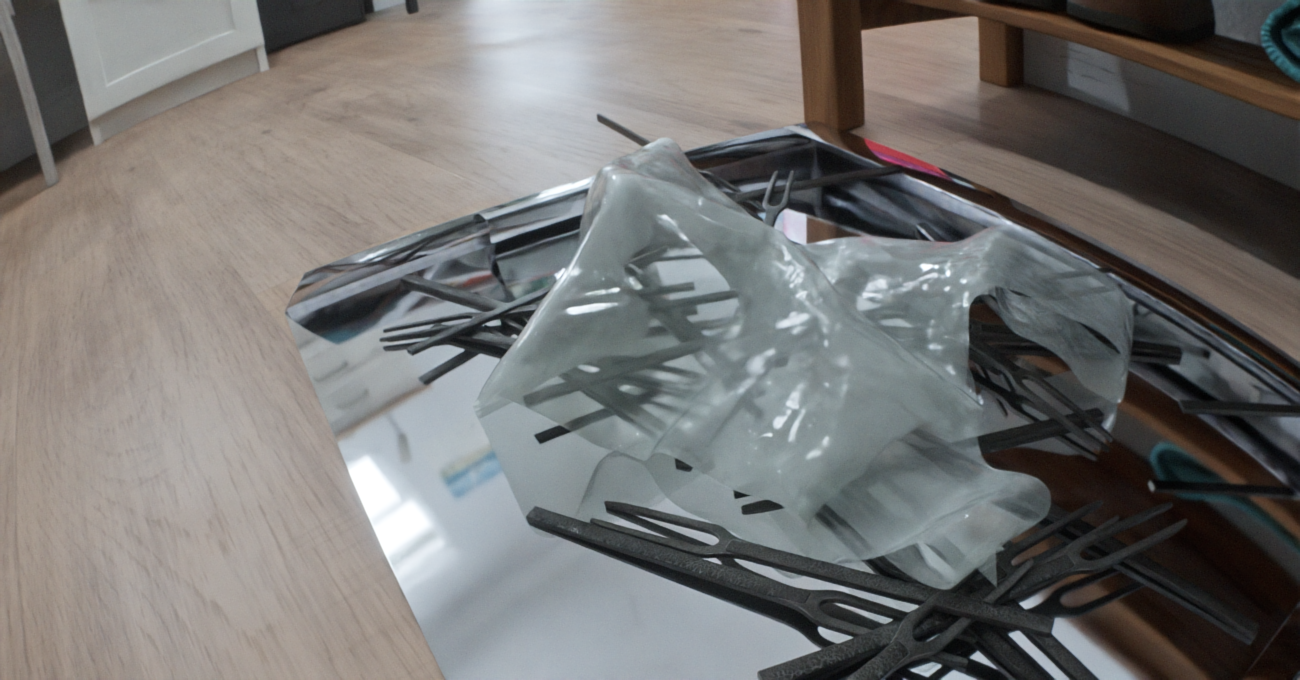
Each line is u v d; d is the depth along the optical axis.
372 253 0.612
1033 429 0.397
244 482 0.446
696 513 0.385
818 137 0.694
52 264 0.853
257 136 1.101
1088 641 0.300
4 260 0.946
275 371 0.537
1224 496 0.346
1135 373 0.430
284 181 0.880
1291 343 0.442
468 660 0.334
